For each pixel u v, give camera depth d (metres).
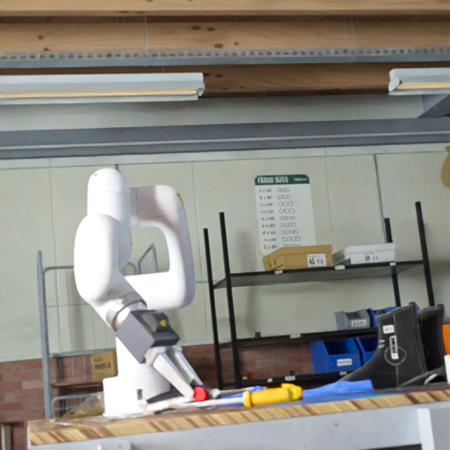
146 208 1.778
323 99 6.817
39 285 5.689
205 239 6.079
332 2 4.774
